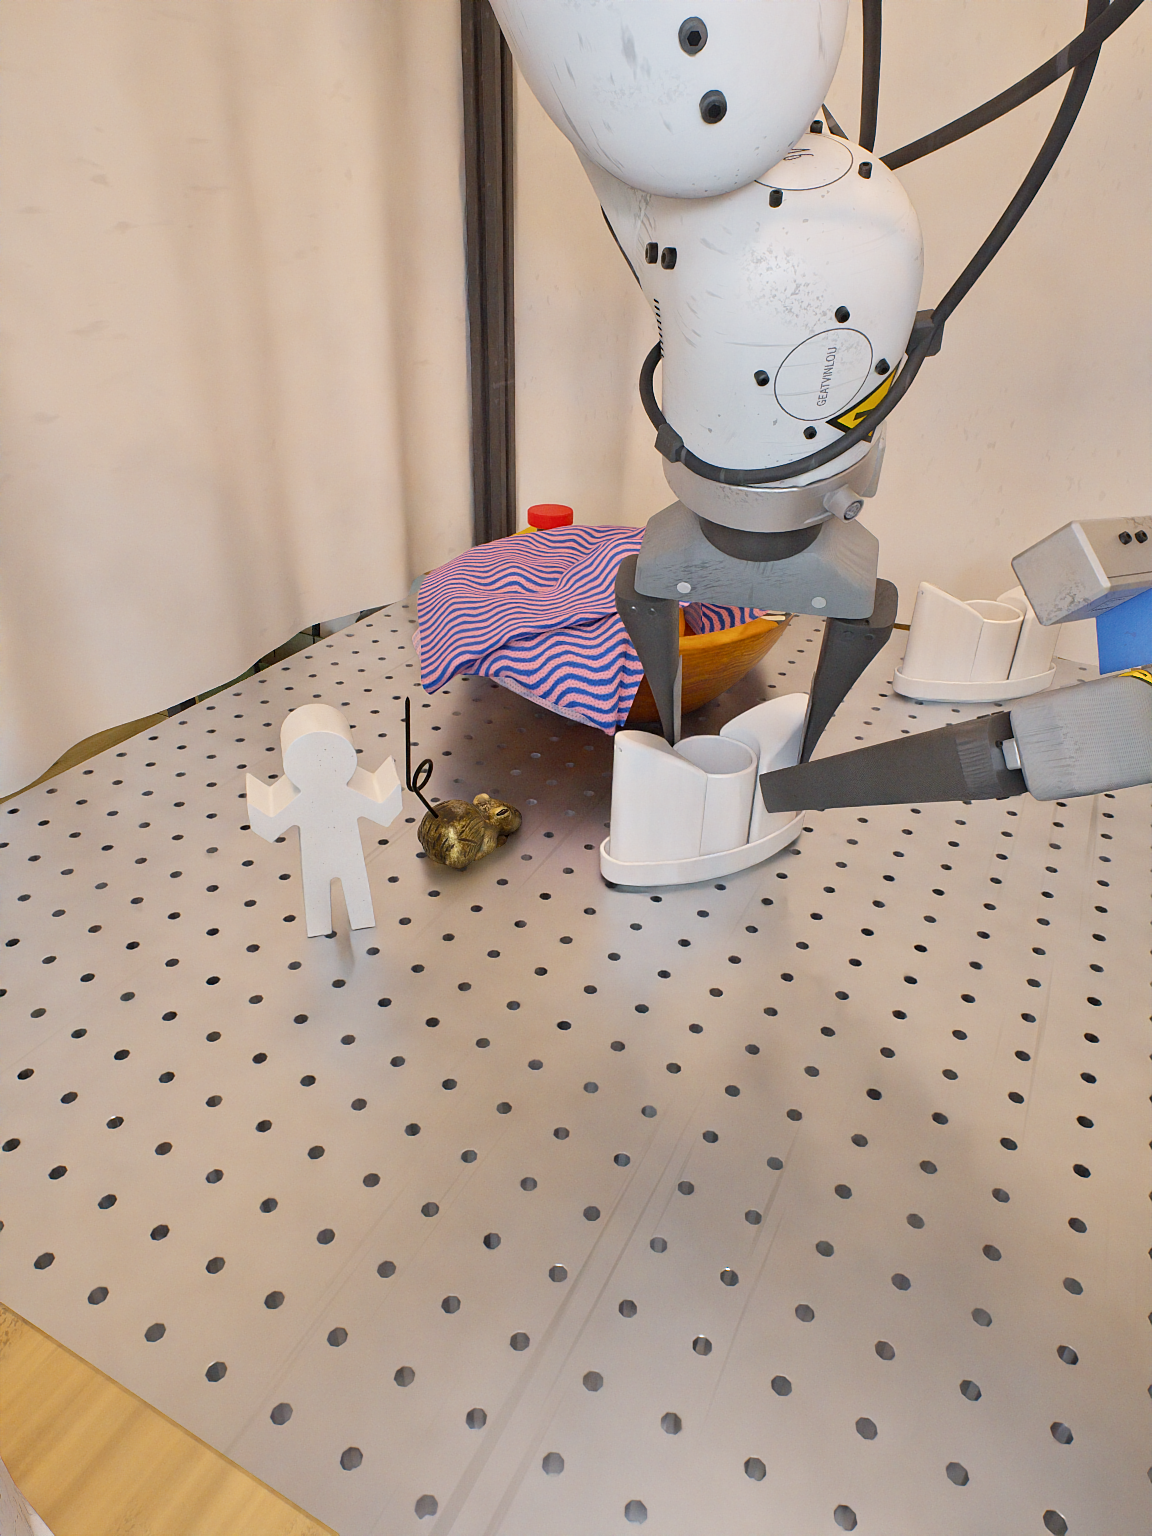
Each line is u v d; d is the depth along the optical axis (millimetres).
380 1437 284
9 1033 417
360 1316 314
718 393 303
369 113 706
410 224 802
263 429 709
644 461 882
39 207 528
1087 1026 432
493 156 793
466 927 483
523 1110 387
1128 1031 430
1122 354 691
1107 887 522
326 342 742
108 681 645
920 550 817
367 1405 291
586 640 589
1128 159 647
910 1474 278
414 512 901
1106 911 506
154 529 638
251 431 696
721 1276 331
